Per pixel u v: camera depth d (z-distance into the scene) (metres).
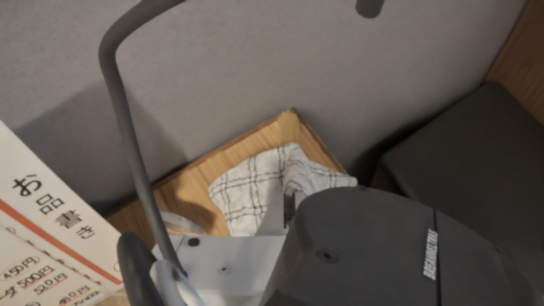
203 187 0.457
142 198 0.121
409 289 0.059
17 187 0.232
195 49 0.347
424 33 0.569
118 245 0.070
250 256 0.172
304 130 0.483
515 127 0.767
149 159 0.439
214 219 0.438
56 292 0.339
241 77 0.417
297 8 0.377
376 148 0.884
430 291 0.060
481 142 0.756
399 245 0.073
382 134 0.830
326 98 0.561
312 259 0.060
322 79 0.513
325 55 0.472
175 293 0.058
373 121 0.739
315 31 0.423
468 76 0.869
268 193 0.405
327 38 0.446
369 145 0.838
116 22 0.084
